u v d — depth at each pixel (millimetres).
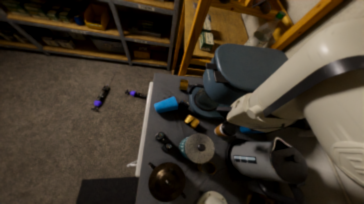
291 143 498
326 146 107
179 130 551
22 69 1414
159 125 544
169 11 1029
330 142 101
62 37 1431
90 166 1150
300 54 111
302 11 518
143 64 1673
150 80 1669
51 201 1005
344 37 87
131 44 1723
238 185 500
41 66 1471
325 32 97
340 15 401
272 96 151
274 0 621
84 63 1593
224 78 316
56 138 1194
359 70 80
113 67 1648
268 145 392
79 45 1556
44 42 1482
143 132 571
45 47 1456
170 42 1323
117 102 1456
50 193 1024
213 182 487
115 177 1149
